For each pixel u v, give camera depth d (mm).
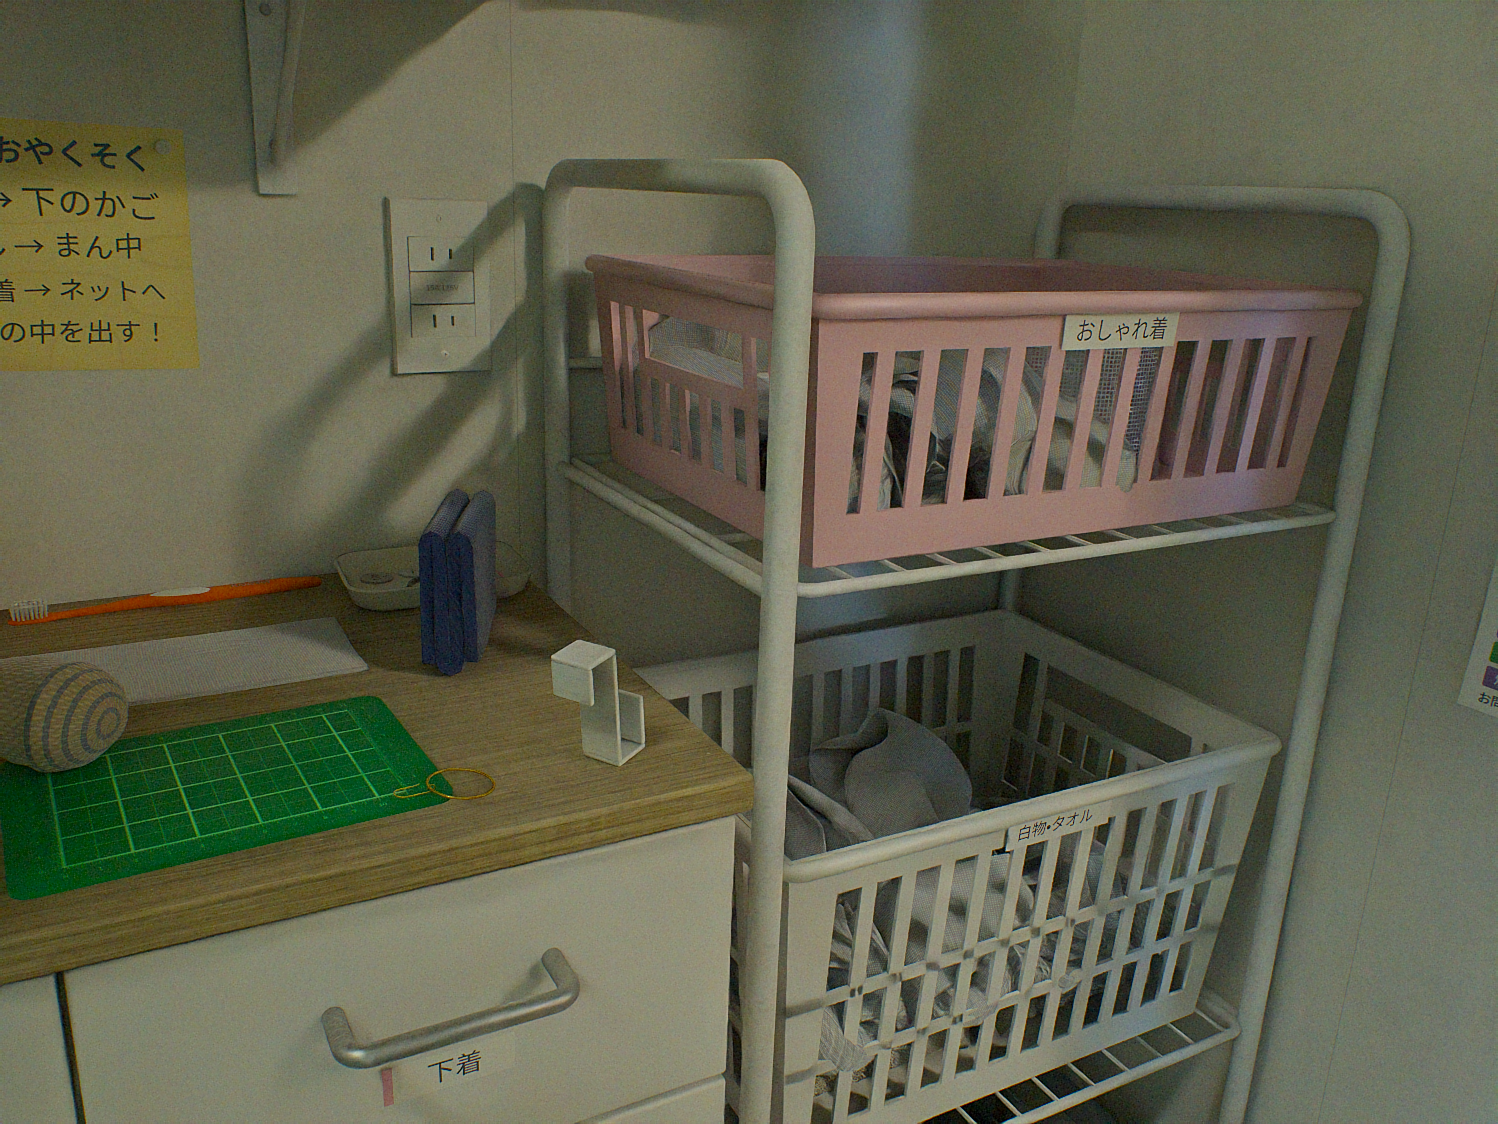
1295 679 945
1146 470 774
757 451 709
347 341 841
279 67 770
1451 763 841
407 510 894
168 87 749
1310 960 961
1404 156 822
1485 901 830
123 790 557
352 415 857
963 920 844
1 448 760
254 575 855
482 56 832
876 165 1002
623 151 897
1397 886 887
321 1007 528
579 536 967
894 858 741
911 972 798
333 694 674
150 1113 504
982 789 1196
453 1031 522
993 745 1183
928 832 753
